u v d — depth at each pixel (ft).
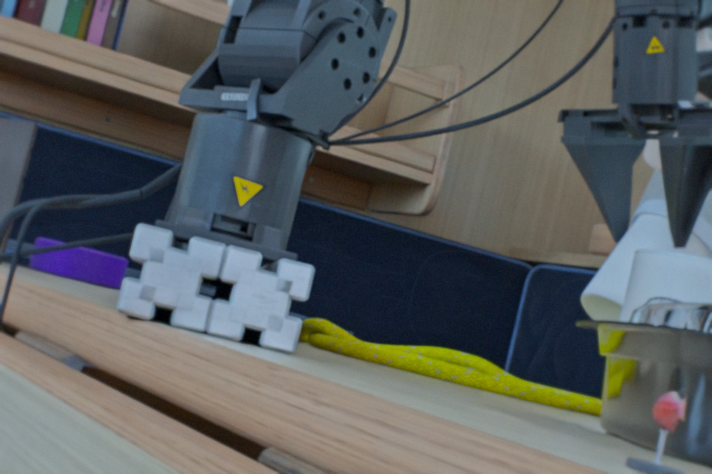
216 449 1.395
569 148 3.199
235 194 2.164
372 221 6.727
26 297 2.438
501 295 7.074
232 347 1.696
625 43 3.035
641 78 3.012
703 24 3.106
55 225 5.975
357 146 6.229
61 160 5.986
